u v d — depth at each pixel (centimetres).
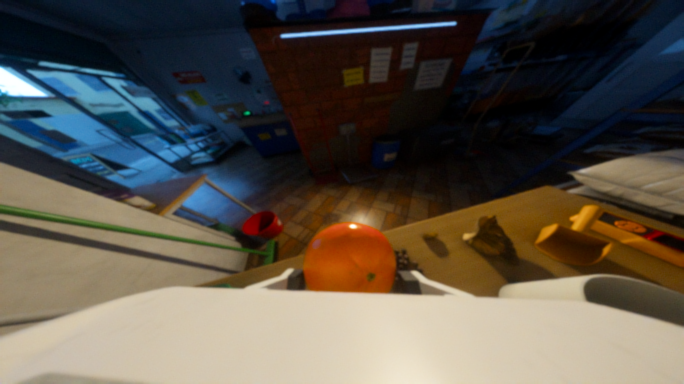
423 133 168.1
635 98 195.1
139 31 242.0
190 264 65.0
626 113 65.8
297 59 111.2
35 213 33.0
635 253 26.3
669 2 226.5
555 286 16.8
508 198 41.2
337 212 137.7
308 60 113.3
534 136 211.9
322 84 128.7
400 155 205.5
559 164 89.1
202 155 294.9
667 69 173.5
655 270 23.9
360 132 180.2
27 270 32.1
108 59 231.2
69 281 36.3
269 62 108.4
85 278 38.6
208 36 269.6
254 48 296.7
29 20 166.0
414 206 132.7
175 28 247.1
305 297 5.3
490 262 27.8
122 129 215.8
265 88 354.0
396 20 108.3
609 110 213.9
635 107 63.6
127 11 195.0
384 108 162.9
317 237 9.6
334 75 125.7
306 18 98.0
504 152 202.0
